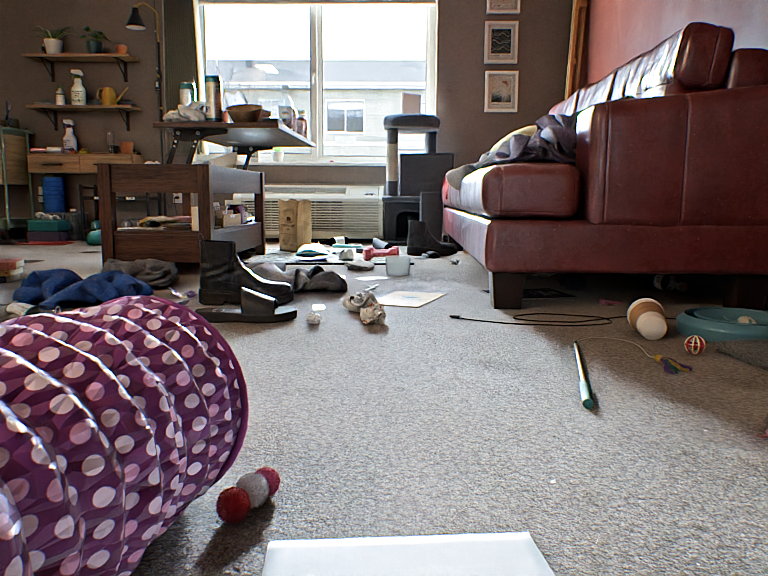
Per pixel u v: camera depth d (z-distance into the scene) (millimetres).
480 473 805
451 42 4664
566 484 776
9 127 4578
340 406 1056
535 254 1911
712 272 1913
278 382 1189
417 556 603
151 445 492
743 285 1938
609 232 1897
